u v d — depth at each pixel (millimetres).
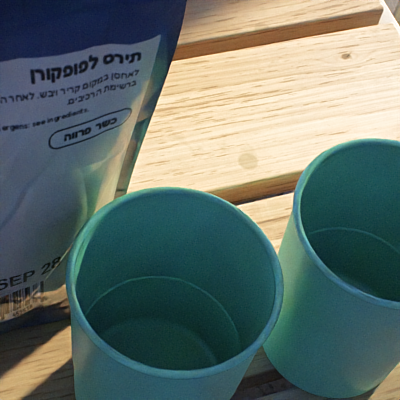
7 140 306
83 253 340
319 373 398
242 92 508
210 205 350
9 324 403
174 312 417
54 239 354
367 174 390
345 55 533
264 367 422
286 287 374
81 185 342
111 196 367
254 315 362
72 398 402
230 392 354
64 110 306
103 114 317
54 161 321
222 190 473
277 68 521
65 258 369
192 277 392
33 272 362
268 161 485
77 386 380
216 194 474
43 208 336
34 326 418
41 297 385
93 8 286
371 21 565
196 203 352
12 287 363
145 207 352
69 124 312
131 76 310
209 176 475
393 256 422
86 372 346
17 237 340
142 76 313
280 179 484
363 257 435
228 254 366
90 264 356
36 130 307
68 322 421
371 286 446
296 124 501
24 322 413
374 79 526
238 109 501
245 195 485
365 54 536
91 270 361
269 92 511
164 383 316
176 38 308
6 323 397
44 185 330
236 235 354
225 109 500
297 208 350
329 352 378
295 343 391
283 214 468
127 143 347
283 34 546
